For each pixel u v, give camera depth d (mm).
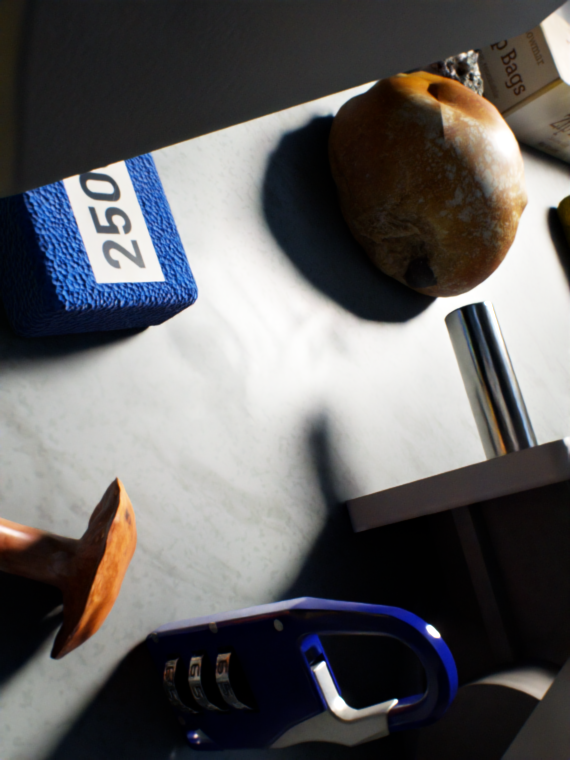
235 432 220
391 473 272
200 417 211
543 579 218
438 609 249
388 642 240
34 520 164
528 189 502
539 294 451
